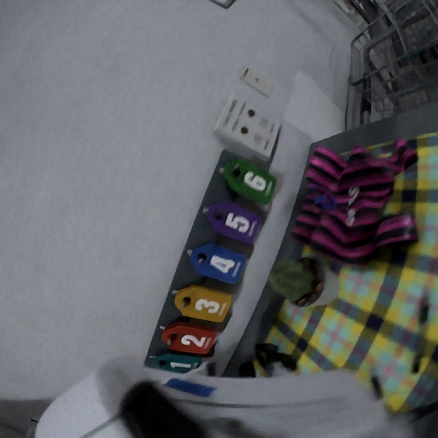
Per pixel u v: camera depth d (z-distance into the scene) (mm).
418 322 158
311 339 325
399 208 243
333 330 290
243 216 456
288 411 76
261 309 515
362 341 228
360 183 325
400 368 150
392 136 274
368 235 283
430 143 190
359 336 237
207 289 446
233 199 467
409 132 234
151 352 436
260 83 468
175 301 408
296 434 55
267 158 476
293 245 496
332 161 393
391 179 246
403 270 210
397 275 217
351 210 347
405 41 272
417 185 214
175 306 446
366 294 259
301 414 71
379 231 238
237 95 425
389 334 192
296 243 487
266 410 81
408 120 235
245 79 451
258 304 537
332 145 456
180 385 110
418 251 193
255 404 86
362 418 51
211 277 446
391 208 259
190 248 444
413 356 142
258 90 472
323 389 88
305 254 441
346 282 308
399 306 196
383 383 160
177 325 419
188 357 449
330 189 413
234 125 431
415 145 221
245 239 464
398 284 210
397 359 161
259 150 462
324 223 341
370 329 225
